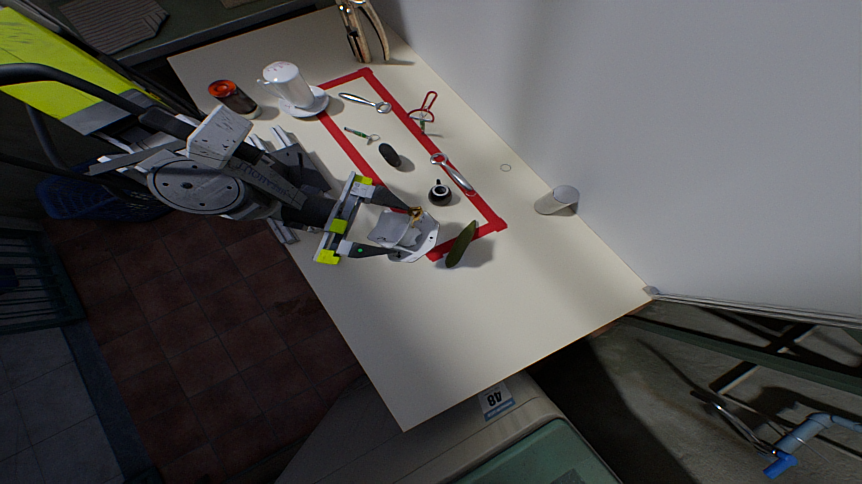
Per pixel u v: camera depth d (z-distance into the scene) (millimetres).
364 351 445
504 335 453
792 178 220
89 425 1012
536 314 463
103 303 1141
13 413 1023
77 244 1216
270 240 1222
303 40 646
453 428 408
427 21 510
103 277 1173
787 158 214
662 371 760
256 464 820
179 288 1159
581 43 292
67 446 992
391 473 378
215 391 1045
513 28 354
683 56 227
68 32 176
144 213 1222
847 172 192
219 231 1235
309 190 240
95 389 1042
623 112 303
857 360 543
